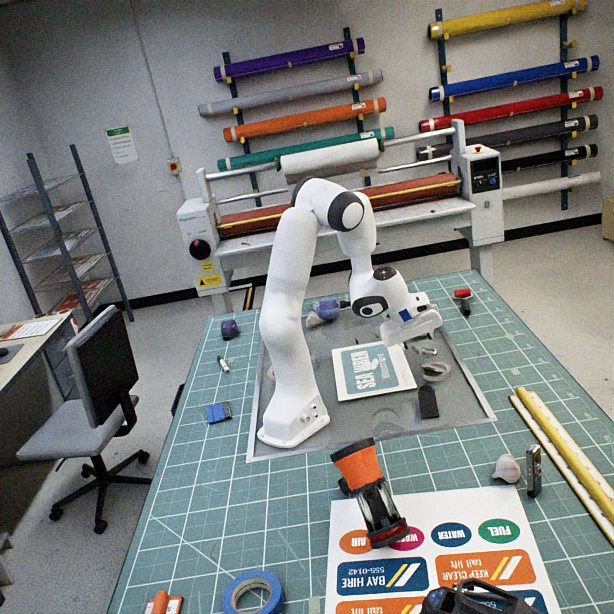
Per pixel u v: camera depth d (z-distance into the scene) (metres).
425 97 4.840
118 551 2.589
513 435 1.441
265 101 4.666
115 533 2.700
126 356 2.755
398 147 4.999
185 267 5.384
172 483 1.516
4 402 3.215
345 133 4.939
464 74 4.777
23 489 3.158
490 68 4.764
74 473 3.208
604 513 1.155
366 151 3.544
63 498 2.871
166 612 1.130
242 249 3.459
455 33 4.511
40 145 4.889
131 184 5.061
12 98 4.556
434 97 4.682
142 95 4.770
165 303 5.513
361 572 1.145
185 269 5.392
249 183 5.087
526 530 1.165
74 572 2.520
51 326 3.287
